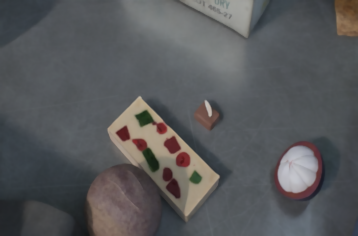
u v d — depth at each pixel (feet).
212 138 1.767
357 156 1.711
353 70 1.921
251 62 1.955
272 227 1.578
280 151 1.730
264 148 1.739
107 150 1.751
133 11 2.128
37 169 1.715
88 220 1.373
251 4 1.840
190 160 1.639
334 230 1.566
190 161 1.637
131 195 1.352
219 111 1.830
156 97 1.872
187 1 2.103
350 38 2.014
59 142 1.774
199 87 1.893
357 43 1.998
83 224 1.600
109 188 1.358
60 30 2.078
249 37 2.028
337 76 1.907
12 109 1.859
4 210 1.451
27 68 1.969
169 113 1.831
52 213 1.280
